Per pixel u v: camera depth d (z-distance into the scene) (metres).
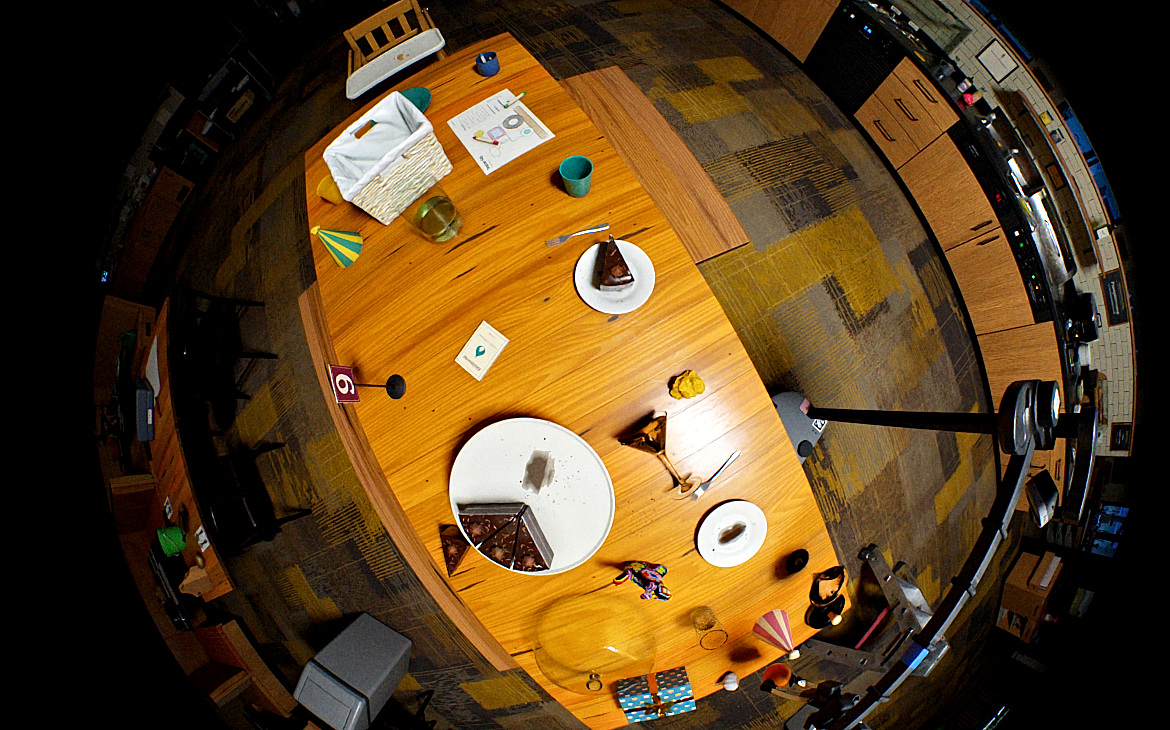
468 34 1.655
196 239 1.484
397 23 1.677
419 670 1.370
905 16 0.782
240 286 1.482
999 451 1.505
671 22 1.702
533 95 0.825
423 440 0.756
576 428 0.769
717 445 0.776
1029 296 0.918
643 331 0.787
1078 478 0.151
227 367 1.420
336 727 0.540
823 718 0.327
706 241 1.106
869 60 1.102
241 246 1.500
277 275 1.498
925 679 1.409
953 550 1.509
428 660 1.381
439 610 1.415
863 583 1.483
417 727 1.284
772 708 1.406
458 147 0.807
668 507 0.764
